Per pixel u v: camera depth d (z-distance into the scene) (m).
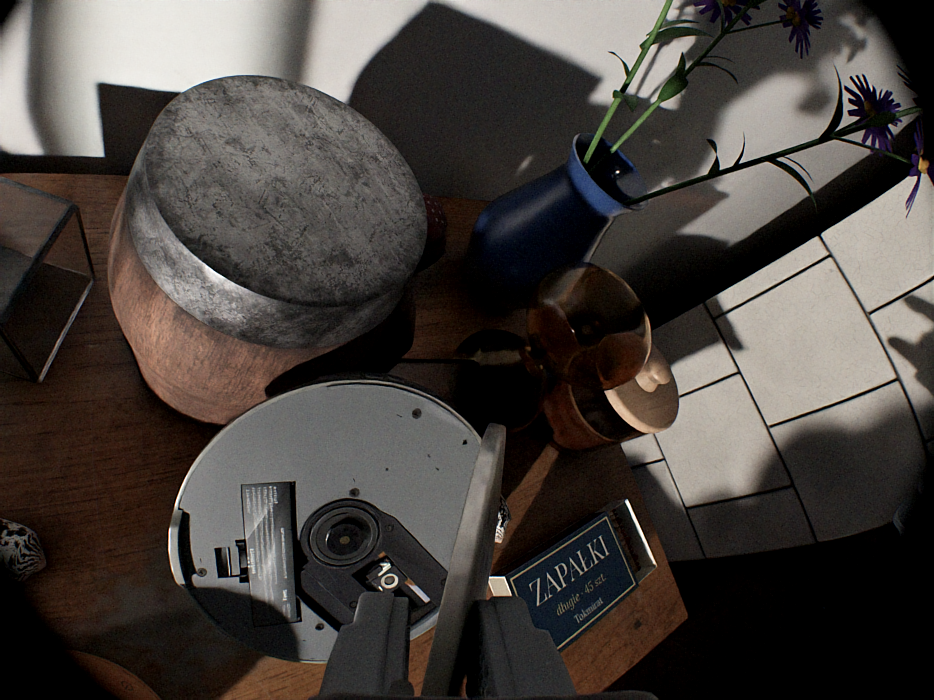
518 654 0.073
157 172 0.134
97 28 0.234
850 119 0.632
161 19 0.246
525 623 0.083
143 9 0.236
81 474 0.221
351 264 0.160
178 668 0.199
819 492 0.683
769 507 0.754
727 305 0.817
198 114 0.152
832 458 0.667
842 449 0.654
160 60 0.269
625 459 0.414
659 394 0.332
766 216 0.933
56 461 0.218
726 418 0.824
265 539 0.162
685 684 1.313
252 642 0.167
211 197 0.141
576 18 0.341
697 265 1.108
